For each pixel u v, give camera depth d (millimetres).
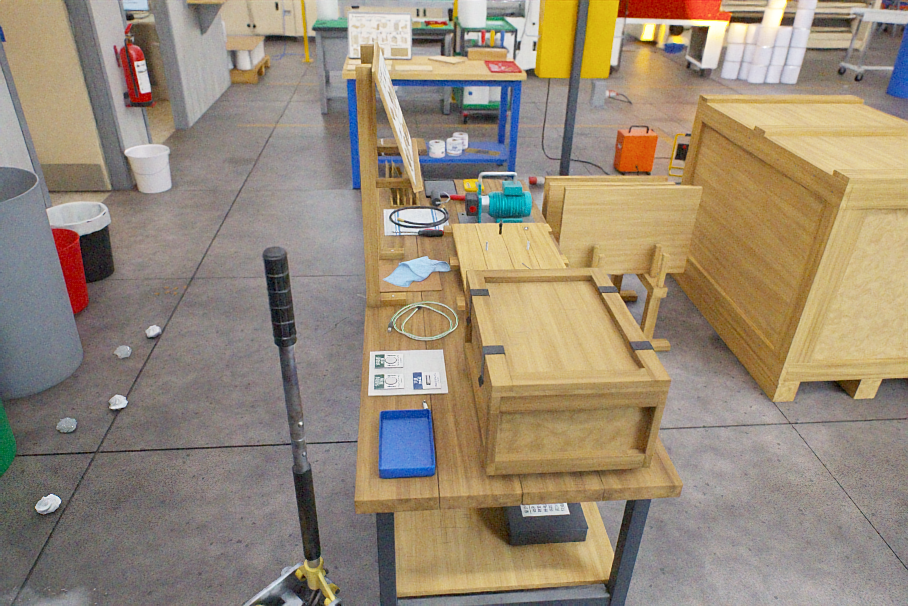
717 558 1955
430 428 1482
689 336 3019
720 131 2967
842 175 2166
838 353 2542
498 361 1292
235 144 5377
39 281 2402
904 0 14771
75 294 3012
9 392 2487
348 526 2021
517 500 1356
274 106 6493
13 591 1798
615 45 8139
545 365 1315
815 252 2315
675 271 2830
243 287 3307
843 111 3023
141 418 2428
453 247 2353
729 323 2925
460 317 1936
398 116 1883
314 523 1540
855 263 2332
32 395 2527
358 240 3829
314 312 3115
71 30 3898
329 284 3358
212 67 6552
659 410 1294
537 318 1471
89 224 3155
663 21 7975
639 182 2897
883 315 2465
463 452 1442
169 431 2371
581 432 1330
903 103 7365
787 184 2507
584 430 1327
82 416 2429
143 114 4694
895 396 2667
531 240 2231
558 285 1609
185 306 3131
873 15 8035
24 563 1876
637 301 3290
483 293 1524
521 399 1247
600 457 1346
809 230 2380
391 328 1864
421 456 1424
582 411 1301
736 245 2892
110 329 2941
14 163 3094
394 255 2249
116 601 1780
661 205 2661
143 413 2453
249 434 2369
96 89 4095
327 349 2850
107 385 2592
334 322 3043
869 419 2536
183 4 5665
